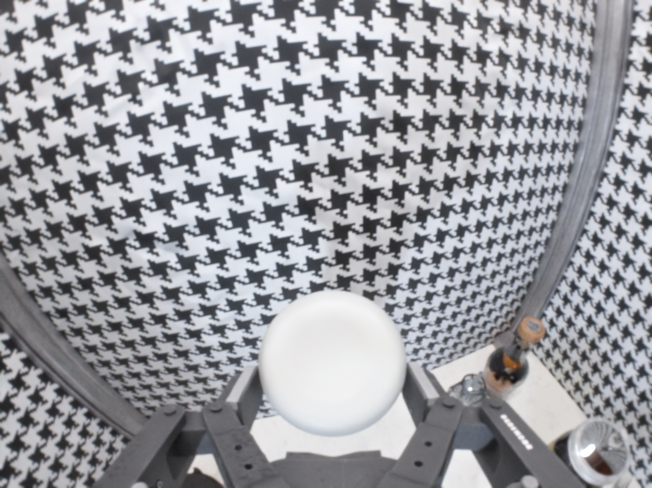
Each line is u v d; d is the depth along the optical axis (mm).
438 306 395
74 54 136
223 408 94
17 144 150
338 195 259
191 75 175
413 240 312
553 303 436
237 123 203
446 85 225
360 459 70
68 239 207
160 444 69
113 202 205
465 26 196
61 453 207
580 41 219
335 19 177
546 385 425
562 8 194
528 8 192
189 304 281
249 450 67
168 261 249
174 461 80
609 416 293
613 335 303
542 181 322
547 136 284
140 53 154
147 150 193
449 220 311
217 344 323
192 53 166
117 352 293
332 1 169
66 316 246
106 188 197
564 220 361
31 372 213
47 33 119
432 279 358
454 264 354
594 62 233
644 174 232
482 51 212
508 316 494
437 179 277
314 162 237
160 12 143
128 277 245
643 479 200
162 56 161
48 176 173
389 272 329
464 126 251
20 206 175
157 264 247
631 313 272
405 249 316
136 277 248
